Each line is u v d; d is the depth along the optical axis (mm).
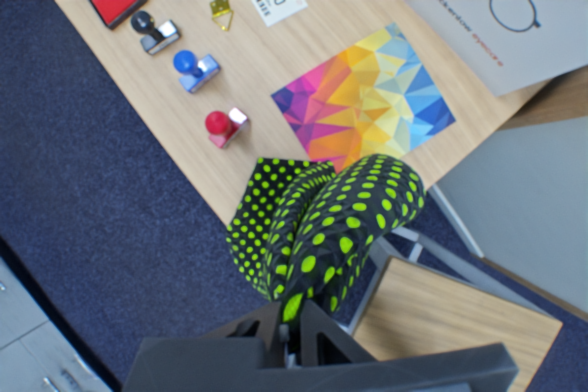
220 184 408
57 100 1141
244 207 393
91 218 1186
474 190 757
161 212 1173
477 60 354
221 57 391
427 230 1148
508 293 512
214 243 1178
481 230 901
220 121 328
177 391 59
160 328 1224
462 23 321
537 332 407
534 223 571
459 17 317
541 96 393
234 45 389
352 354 92
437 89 383
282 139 400
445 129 391
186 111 400
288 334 103
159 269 1197
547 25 236
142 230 1183
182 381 62
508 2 249
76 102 1140
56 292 1229
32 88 1139
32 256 1216
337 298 145
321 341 105
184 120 401
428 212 1141
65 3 388
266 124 398
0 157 1175
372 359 90
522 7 241
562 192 428
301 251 135
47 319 1127
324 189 224
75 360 1096
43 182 1179
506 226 711
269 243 188
